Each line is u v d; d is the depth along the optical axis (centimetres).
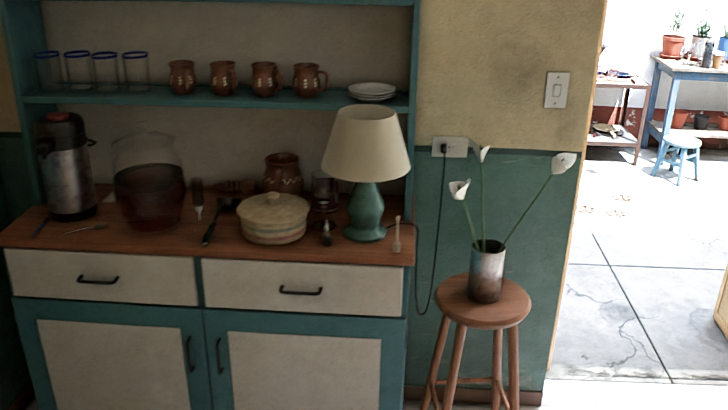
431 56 204.2
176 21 202.6
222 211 207.9
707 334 300.5
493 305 204.9
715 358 284.1
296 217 186.0
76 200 197.0
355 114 188.8
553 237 226.8
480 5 196.9
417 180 221.4
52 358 204.1
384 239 192.3
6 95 218.1
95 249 187.4
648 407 255.6
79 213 198.9
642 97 528.7
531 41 200.3
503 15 197.7
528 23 198.1
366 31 200.3
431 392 232.5
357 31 200.5
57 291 193.8
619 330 303.3
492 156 216.2
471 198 222.8
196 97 195.2
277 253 184.1
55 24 205.2
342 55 203.8
